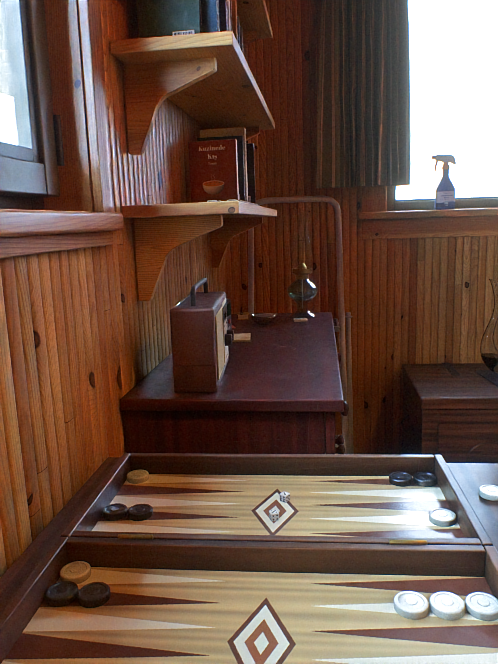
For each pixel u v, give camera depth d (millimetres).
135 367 1194
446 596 556
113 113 1081
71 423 884
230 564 623
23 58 842
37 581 572
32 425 770
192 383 1103
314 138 2417
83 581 612
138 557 632
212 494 803
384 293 2502
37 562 662
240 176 1689
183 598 581
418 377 2237
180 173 1604
